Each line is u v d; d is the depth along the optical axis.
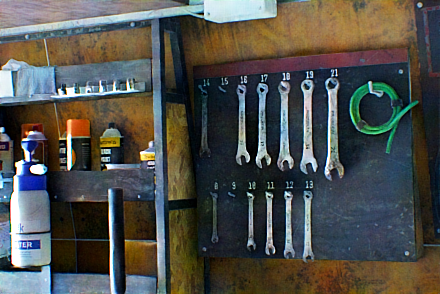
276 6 2.237
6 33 2.642
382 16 2.134
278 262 2.378
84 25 2.515
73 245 2.688
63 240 2.706
